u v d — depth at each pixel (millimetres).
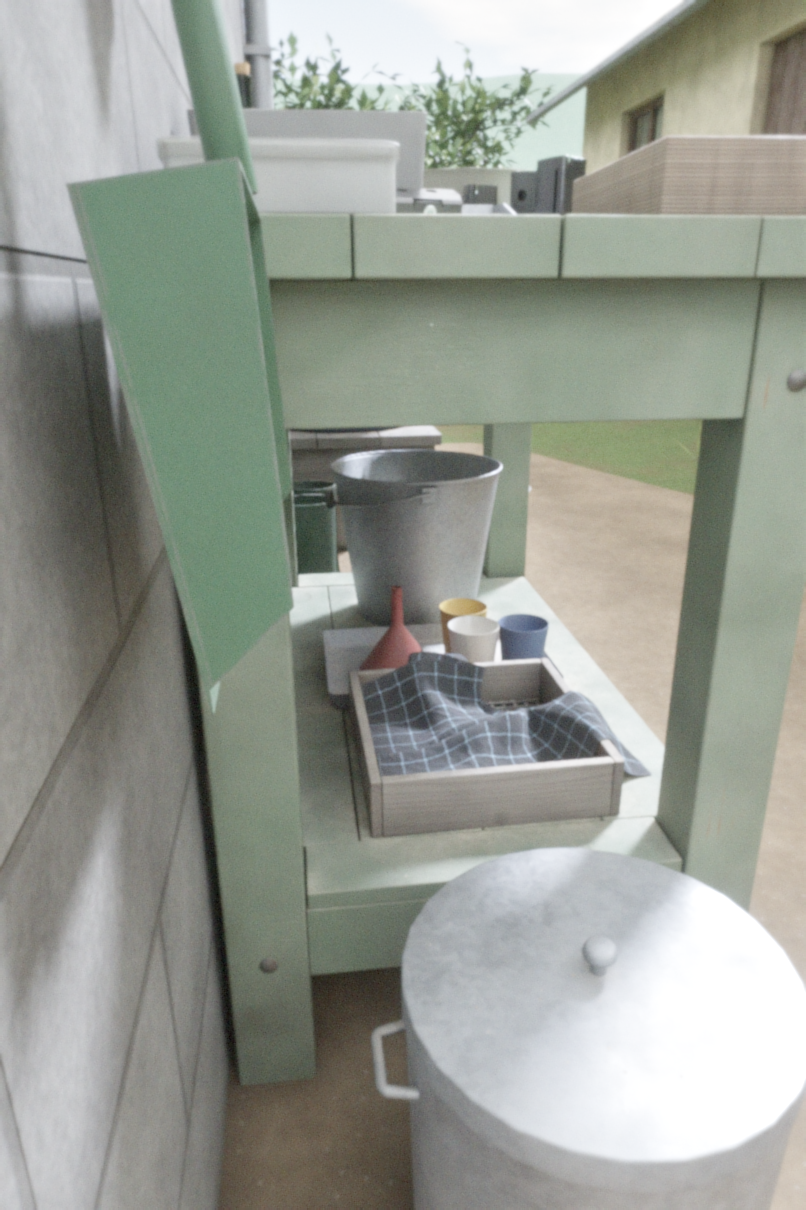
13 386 321
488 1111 495
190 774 727
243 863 786
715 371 685
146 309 303
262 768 754
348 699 1160
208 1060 747
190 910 688
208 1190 708
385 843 887
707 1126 484
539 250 596
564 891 677
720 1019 556
